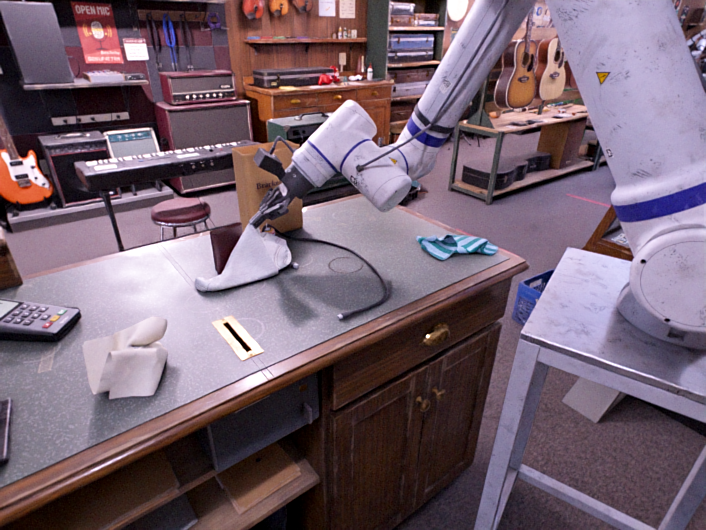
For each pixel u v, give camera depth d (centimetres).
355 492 115.7
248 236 104.7
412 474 130.5
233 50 423.9
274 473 108.0
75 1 342.2
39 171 343.3
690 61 59.0
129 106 390.1
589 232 356.5
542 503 155.1
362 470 113.5
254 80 428.9
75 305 94.1
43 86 320.9
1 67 331.8
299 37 449.2
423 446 127.7
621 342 81.1
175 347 82.6
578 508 153.9
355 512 120.0
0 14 316.8
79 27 349.1
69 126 370.0
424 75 539.0
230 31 415.8
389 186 94.6
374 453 113.8
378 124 494.3
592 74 62.3
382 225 133.5
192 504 102.4
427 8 533.9
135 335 76.2
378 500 125.5
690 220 59.6
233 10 410.5
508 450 96.4
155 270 107.5
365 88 464.9
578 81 65.6
